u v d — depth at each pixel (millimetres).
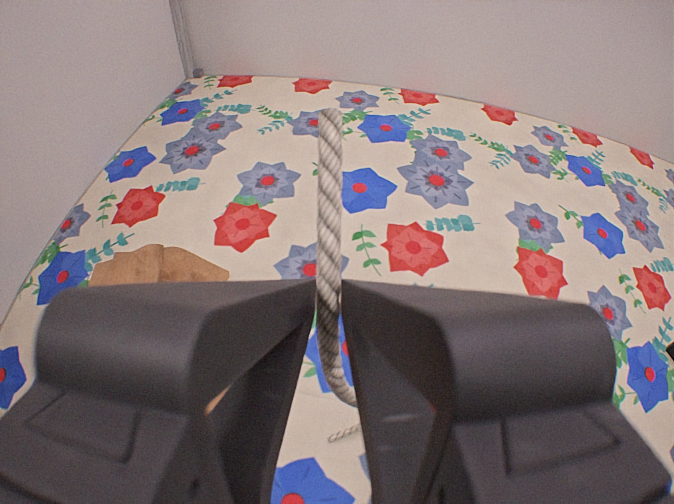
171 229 424
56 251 398
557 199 473
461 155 524
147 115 593
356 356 77
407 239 419
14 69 279
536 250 412
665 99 481
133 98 539
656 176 539
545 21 469
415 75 626
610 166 540
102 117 474
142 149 530
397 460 54
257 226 428
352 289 82
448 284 381
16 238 345
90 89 429
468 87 619
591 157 552
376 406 64
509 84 589
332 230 90
